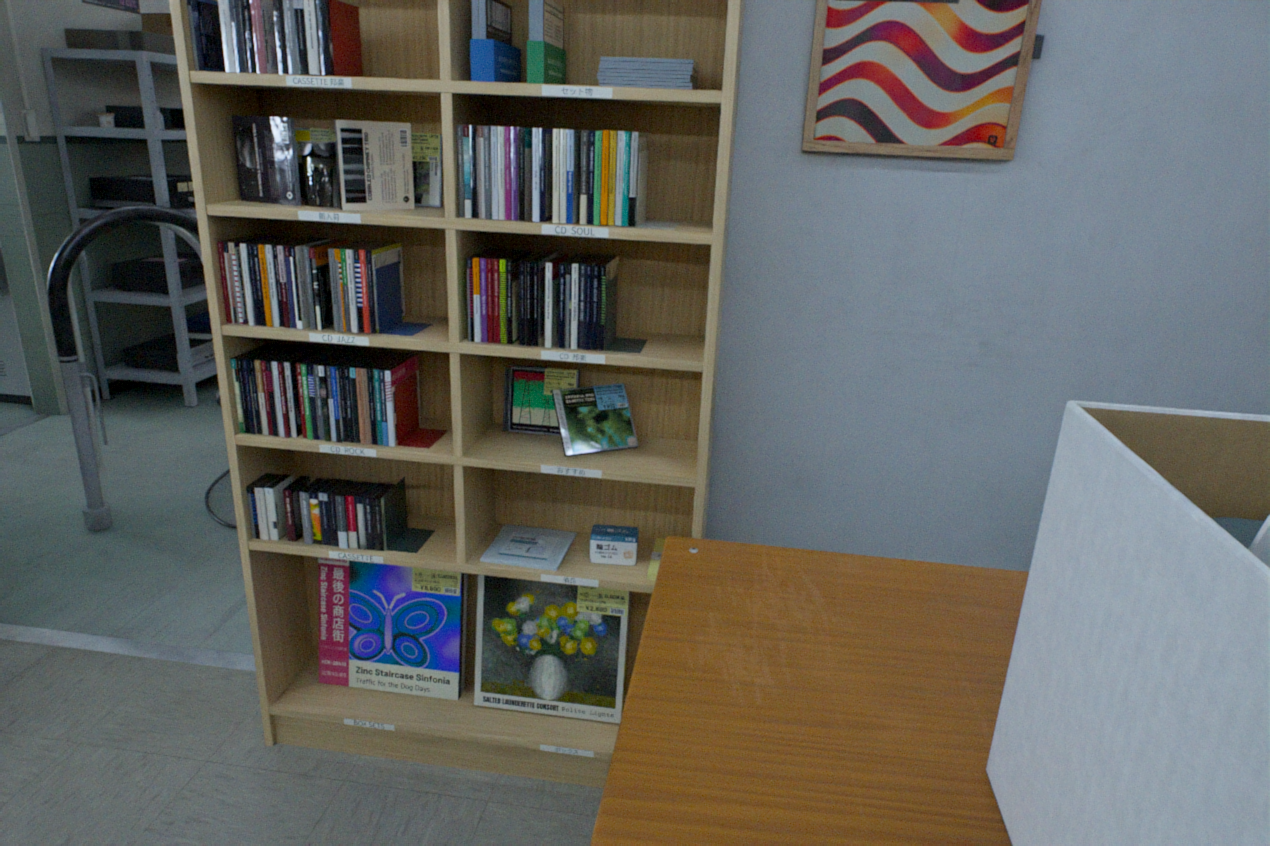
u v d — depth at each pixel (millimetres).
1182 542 260
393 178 1462
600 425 1575
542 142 1338
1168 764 257
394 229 1596
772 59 1424
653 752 434
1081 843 312
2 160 3341
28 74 3383
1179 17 1323
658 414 1641
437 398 1696
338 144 1393
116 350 3982
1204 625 244
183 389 3835
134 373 3847
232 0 1331
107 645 2118
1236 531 1227
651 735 446
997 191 1441
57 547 2582
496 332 1451
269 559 1728
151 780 1700
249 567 1662
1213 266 1431
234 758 1768
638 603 1783
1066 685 337
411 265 1614
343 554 1623
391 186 1464
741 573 615
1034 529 1625
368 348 1682
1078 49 1356
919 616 570
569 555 1644
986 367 1538
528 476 1723
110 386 3960
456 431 1508
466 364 1500
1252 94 1342
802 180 1479
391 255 1517
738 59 1314
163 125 3594
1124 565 297
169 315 4325
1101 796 299
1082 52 1357
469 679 1891
